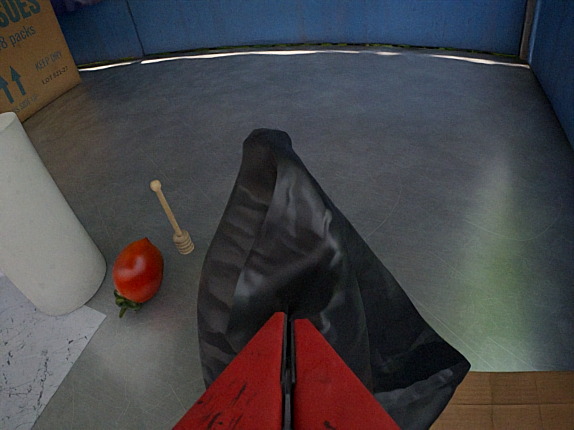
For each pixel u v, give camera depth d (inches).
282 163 6.44
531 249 14.12
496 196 16.91
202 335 8.25
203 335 8.21
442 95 25.78
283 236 6.39
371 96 26.89
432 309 12.98
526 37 28.85
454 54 32.39
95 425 11.02
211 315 8.09
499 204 16.47
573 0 18.14
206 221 18.63
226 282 7.90
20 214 11.68
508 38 29.95
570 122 18.98
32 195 12.07
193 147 24.73
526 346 11.03
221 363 7.91
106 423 11.08
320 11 35.65
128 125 29.74
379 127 23.25
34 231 12.38
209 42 43.04
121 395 11.92
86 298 15.38
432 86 27.15
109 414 11.35
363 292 10.82
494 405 9.68
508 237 14.86
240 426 2.82
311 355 4.25
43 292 13.77
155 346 13.43
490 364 10.89
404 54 33.39
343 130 23.53
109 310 15.03
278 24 38.37
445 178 18.50
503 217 15.80
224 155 23.27
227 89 32.00
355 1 33.56
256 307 6.25
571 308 11.62
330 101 27.07
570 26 18.69
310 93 28.68
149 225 19.07
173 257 17.01
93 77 45.40
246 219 7.63
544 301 12.16
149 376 12.45
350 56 34.43
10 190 11.11
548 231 14.66
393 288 12.53
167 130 27.52
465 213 16.39
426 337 11.78
